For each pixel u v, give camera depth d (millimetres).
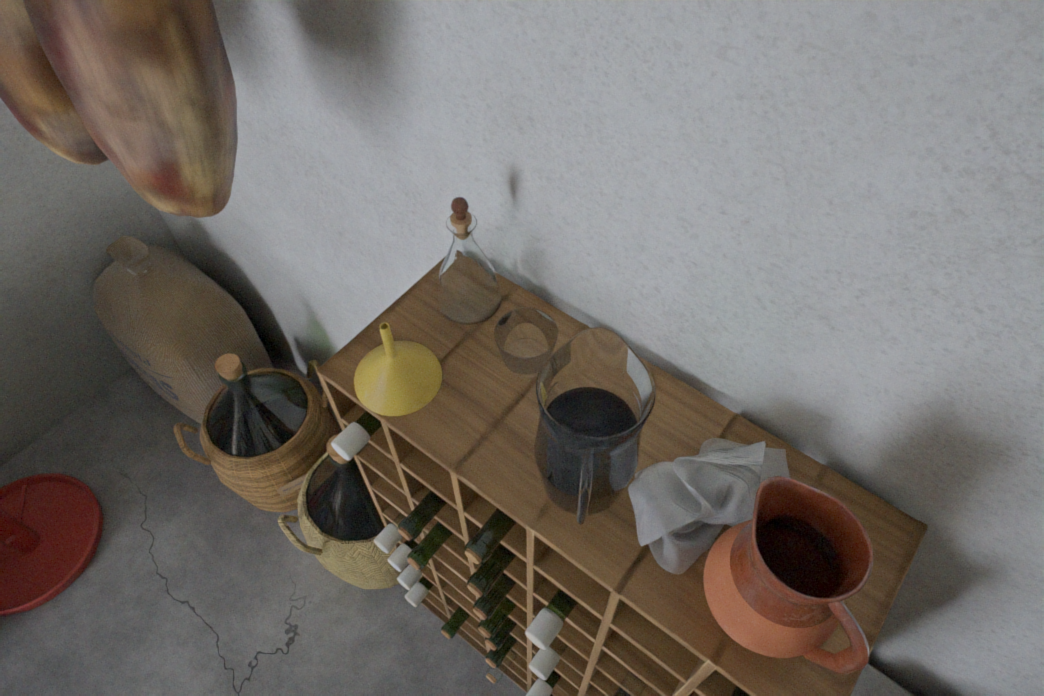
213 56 656
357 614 1706
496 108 785
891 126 523
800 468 807
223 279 1985
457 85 801
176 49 614
